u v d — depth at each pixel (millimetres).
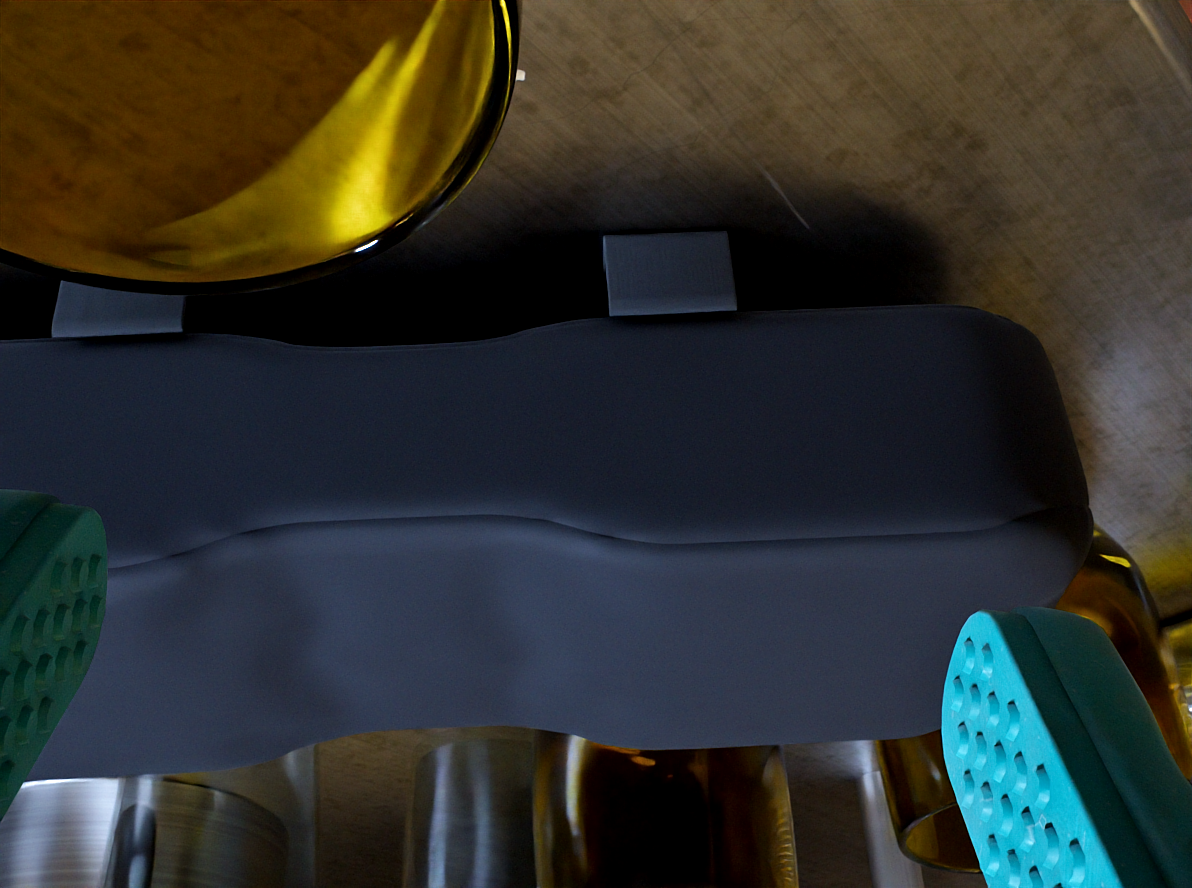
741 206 281
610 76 251
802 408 261
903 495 251
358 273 292
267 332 306
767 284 302
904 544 248
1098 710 109
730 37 245
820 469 254
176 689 277
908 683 289
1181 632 445
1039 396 271
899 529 249
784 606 258
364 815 566
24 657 107
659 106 258
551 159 267
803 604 258
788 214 284
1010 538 249
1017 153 273
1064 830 101
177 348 270
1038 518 252
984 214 287
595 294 301
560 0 237
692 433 258
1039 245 296
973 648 125
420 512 251
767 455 255
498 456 255
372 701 303
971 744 120
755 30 244
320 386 264
